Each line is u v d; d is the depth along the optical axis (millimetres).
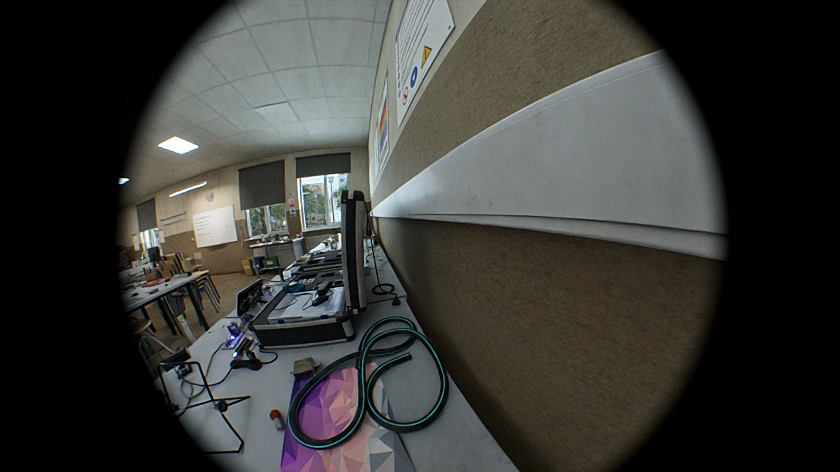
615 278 71
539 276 147
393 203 610
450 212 217
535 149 87
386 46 747
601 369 66
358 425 144
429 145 362
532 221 105
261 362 224
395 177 772
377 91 1309
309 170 3120
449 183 208
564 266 118
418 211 343
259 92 939
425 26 229
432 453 113
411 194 375
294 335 306
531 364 147
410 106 446
